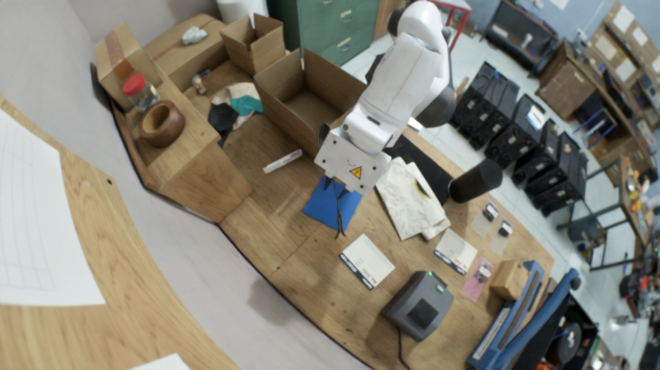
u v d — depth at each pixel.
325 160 0.396
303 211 0.767
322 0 1.370
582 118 1.820
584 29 1.323
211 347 0.181
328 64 0.766
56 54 0.249
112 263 0.152
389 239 0.727
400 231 0.727
